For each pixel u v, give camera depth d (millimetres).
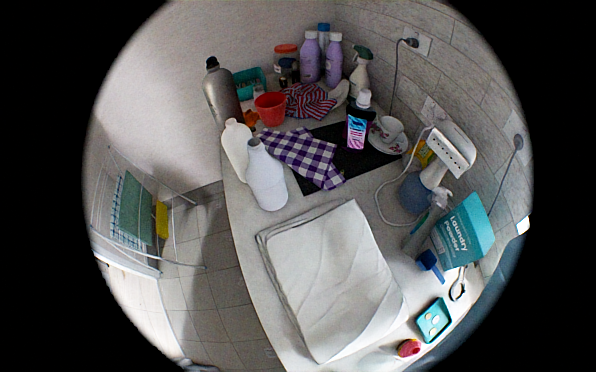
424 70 411
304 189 501
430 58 361
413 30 344
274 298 355
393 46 476
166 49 480
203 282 1100
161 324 766
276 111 570
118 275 889
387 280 331
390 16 393
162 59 510
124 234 632
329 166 538
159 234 852
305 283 362
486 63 177
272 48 755
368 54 481
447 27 225
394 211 468
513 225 205
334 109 693
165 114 767
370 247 373
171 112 781
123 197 632
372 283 327
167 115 780
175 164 1081
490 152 282
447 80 345
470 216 271
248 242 427
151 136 811
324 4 596
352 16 564
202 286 1081
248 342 863
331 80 750
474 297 279
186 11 368
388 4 354
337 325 295
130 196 709
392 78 569
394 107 631
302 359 262
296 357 266
